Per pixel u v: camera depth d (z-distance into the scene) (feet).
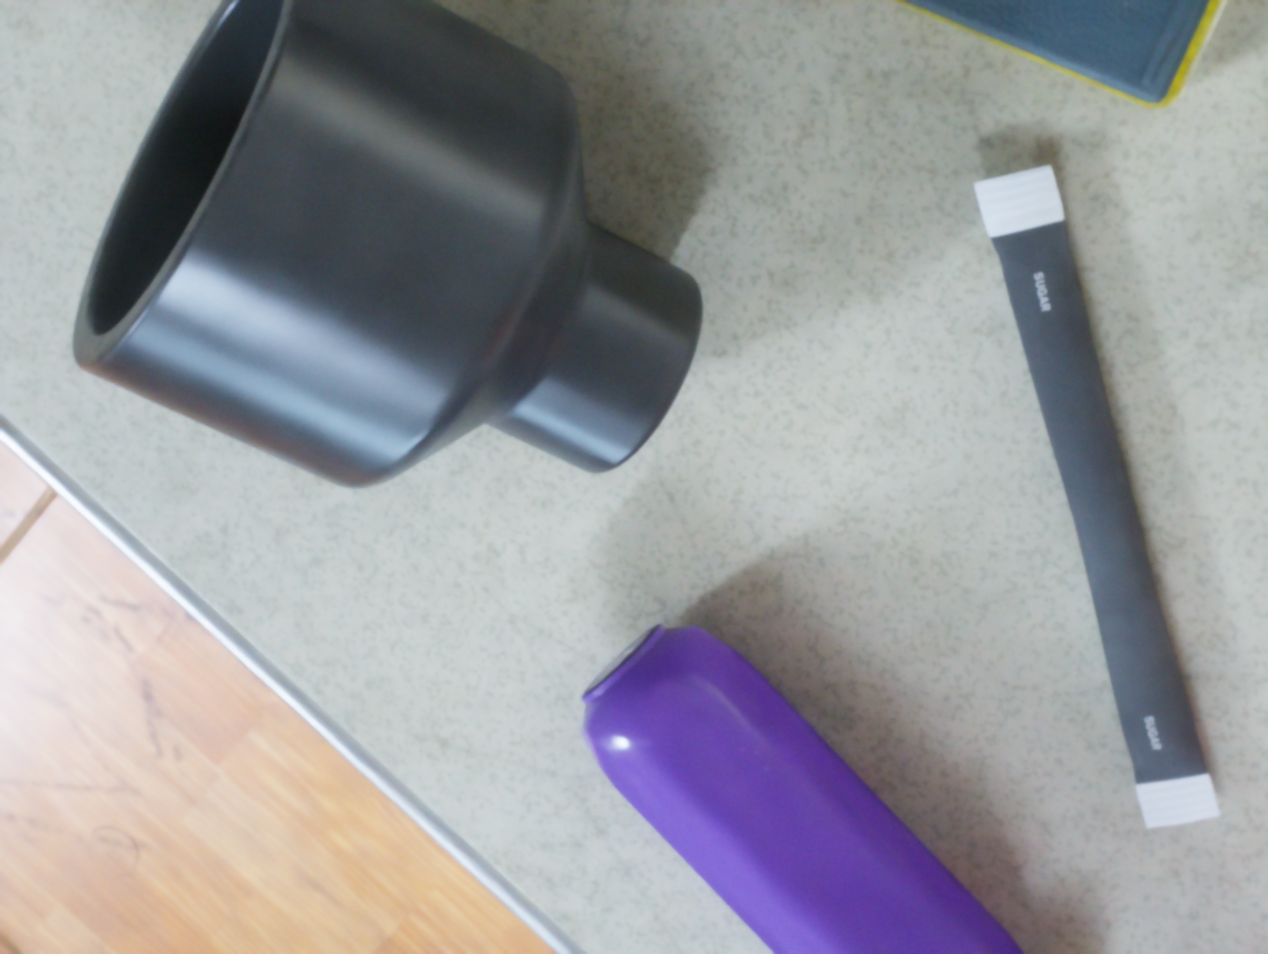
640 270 1.261
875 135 1.288
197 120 1.307
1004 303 1.296
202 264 1.114
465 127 1.152
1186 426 1.289
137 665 4.676
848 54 1.279
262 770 4.669
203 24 1.374
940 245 1.296
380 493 1.433
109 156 1.415
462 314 1.149
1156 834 1.363
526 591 1.426
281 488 1.450
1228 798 1.345
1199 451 1.291
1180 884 1.368
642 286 1.255
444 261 1.141
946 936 1.335
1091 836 1.375
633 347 1.244
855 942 1.331
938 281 1.302
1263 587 1.304
